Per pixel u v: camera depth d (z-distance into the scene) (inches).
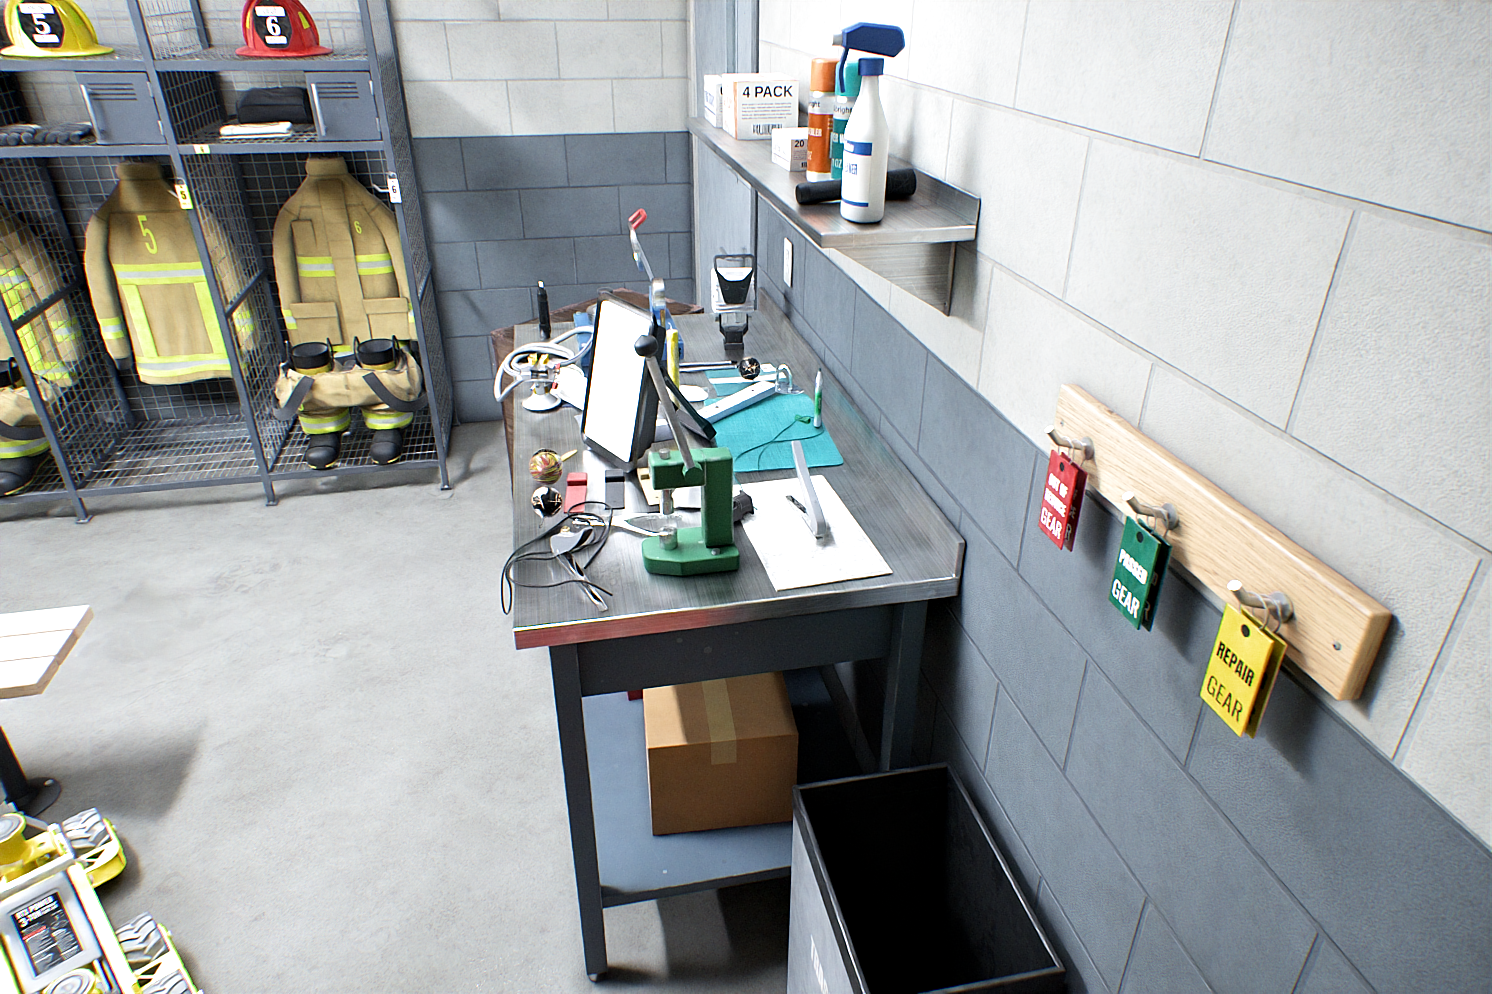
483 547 133.68
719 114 91.02
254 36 121.79
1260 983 38.37
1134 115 40.71
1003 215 52.88
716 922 80.93
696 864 75.06
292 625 117.71
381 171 148.82
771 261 107.63
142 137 118.81
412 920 81.19
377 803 92.53
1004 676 58.45
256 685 107.85
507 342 130.85
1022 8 48.90
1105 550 46.04
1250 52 34.01
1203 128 36.66
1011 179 51.62
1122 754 46.40
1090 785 49.68
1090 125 43.94
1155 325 40.61
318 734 100.90
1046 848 55.29
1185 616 40.54
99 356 153.29
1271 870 37.03
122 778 95.61
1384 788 31.41
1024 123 49.73
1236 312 35.82
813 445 80.65
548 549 66.17
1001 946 59.64
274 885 84.37
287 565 129.62
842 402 83.88
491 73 145.55
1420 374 28.61
